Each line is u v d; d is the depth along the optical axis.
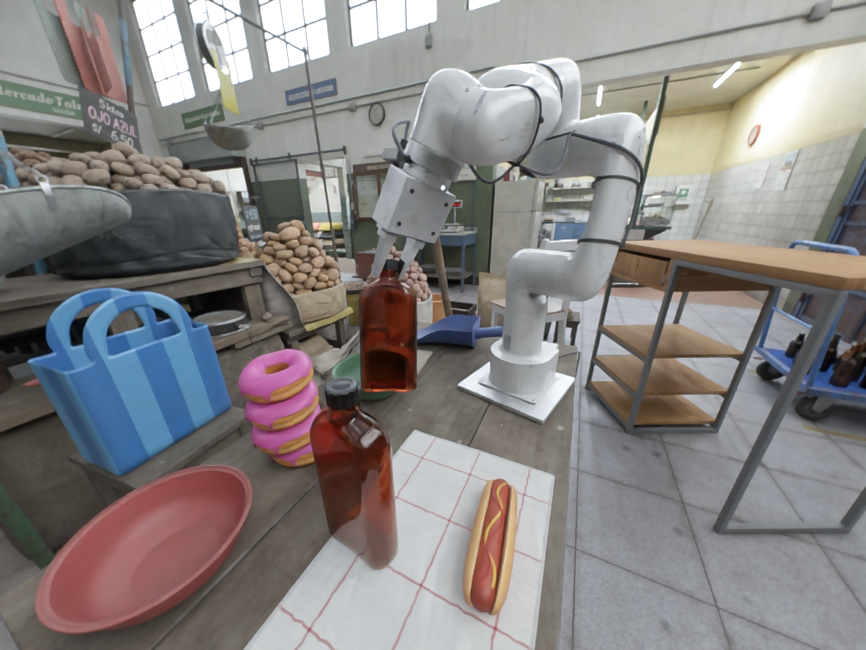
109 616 0.280
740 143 5.144
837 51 3.281
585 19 3.378
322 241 10.034
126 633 0.279
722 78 4.518
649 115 6.253
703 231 6.081
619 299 4.090
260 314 1.742
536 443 0.497
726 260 1.093
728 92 5.188
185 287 1.365
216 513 0.379
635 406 1.586
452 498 0.404
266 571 0.326
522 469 0.447
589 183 7.059
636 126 0.408
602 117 0.433
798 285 0.881
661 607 0.933
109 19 6.415
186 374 0.853
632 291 4.470
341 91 4.924
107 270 1.188
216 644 0.271
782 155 3.935
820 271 0.853
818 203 3.186
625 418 1.677
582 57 3.495
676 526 1.169
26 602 0.303
